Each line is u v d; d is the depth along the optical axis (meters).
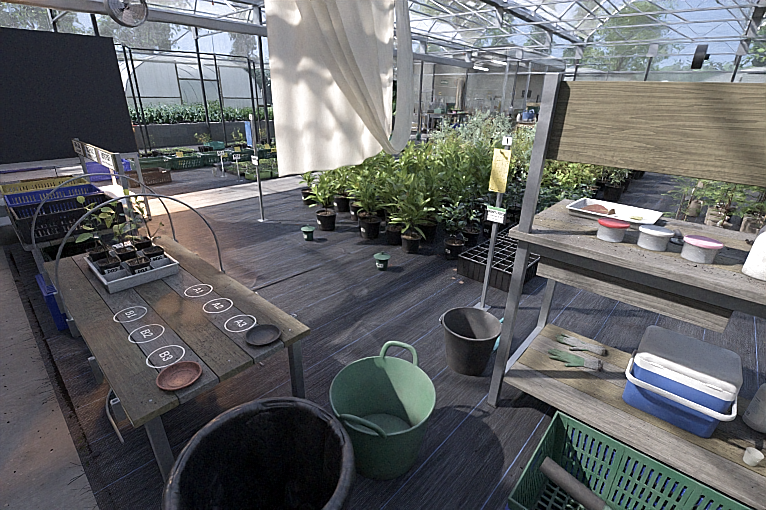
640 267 1.082
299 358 1.452
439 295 2.594
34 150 3.062
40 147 3.087
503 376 1.608
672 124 0.964
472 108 15.801
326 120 3.367
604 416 1.390
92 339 1.304
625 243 1.225
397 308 2.420
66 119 3.167
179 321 1.424
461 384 1.784
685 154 0.964
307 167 3.417
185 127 9.921
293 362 1.439
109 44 3.245
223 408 1.607
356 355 1.967
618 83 1.017
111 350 1.252
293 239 3.533
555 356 1.692
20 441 1.411
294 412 1.033
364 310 2.387
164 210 4.312
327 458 0.977
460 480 1.327
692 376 1.262
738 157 0.896
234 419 0.981
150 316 1.452
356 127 3.680
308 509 1.102
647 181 6.771
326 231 3.765
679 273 1.020
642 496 1.080
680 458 1.223
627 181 5.756
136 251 1.826
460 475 1.345
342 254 3.221
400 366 1.517
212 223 3.913
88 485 1.263
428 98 17.563
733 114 0.879
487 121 8.366
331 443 0.953
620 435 1.310
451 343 1.799
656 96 0.970
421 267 3.019
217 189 5.324
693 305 1.069
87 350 1.931
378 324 2.243
